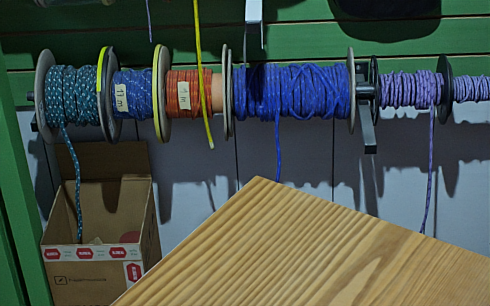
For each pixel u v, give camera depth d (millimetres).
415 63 2065
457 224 2359
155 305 1419
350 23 2015
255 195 1645
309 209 1597
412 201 2323
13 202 2003
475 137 2197
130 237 2324
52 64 2041
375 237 1519
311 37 2041
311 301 1400
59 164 2277
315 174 2289
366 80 2094
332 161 2263
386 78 1923
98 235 2397
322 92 1908
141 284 1463
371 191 2311
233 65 2095
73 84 1937
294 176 2297
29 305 2303
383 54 2056
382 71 2082
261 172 2295
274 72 1922
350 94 1920
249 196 1644
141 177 2289
